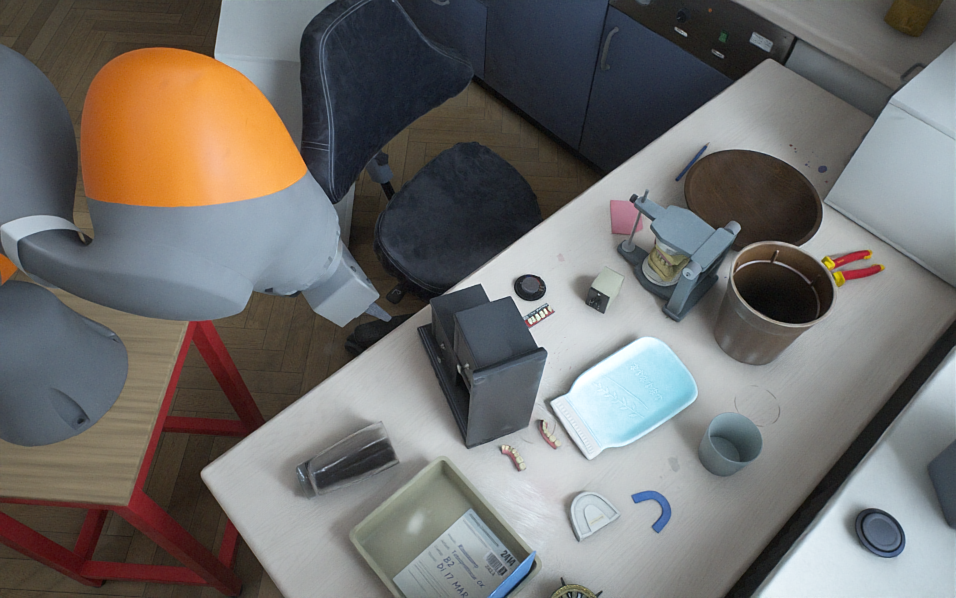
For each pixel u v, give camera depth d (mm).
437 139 2598
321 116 1439
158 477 1859
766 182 1362
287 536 1000
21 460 1125
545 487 1049
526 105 2509
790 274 1146
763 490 1053
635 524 1021
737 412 1125
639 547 1003
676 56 1883
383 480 1049
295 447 1076
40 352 1040
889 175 1242
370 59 1485
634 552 998
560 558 992
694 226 1157
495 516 974
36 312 1041
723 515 1031
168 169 402
